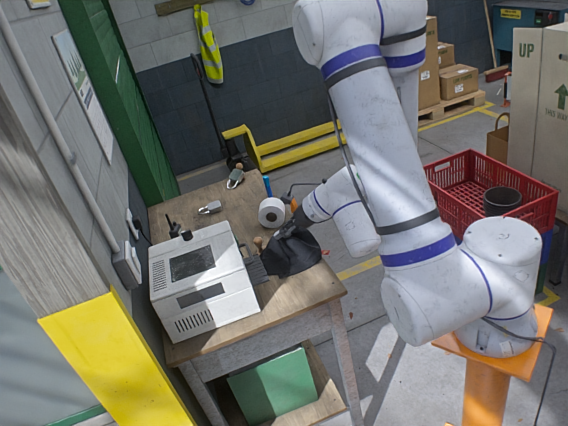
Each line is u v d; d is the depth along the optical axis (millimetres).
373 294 2434
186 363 1194
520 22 4456
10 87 722
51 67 1077
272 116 4530
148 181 1921
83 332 913
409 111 997
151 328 1155
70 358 932
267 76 4314
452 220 2047
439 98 4208
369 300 2402
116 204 1311
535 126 1992
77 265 841
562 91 1770
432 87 4122
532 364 902
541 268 2050
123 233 1258
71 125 1086
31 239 785
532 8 4237
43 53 1039
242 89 4290
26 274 812
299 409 1596
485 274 824
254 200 1814
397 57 897
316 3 801
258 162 3938
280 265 1385
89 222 937
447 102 4229
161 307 1126
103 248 975
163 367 1115
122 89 2418
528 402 1697
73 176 908
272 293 1301
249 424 1558
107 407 1034
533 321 946
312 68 4434
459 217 1962
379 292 2437
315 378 1699
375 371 2003
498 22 4754
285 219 1637
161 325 1283
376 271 2591
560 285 2173
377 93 809
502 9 4622
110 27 3354
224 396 1715
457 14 4701
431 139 3925
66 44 1337
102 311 905
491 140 2336
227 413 1644
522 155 2120
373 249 1202
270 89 4387
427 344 2065
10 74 743
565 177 1921
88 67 1626
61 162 884
